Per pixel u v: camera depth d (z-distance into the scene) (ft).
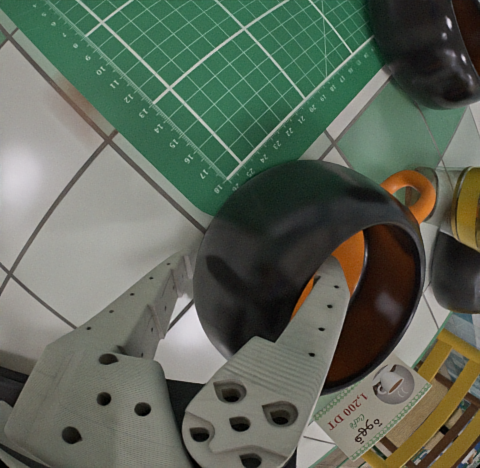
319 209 0.340
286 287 0.317
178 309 0.504
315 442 0.770
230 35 0.427
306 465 0.805
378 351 0.441
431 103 0.529
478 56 0.491
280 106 0.485
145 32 0.380
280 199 0.372
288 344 0.237
